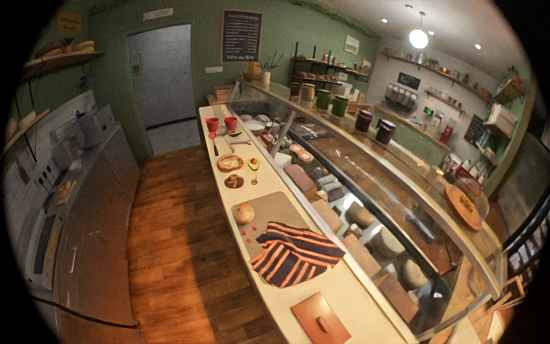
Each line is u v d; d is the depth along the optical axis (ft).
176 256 3.882
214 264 3.958
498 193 1.991
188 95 10.348
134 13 2.553
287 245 1.728
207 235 4.648
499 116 1.594
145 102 8.760
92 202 2.189
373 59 9.989
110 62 3.317
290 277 1.425
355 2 4.583
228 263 4.056
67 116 2.015
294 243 1.791
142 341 1.479
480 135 4.524
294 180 3.157
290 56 7.549
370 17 5.808
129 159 4.769
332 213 2.749
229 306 3.107
